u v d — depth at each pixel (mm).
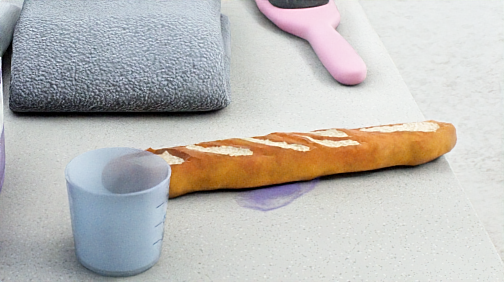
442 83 1571
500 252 1674
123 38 980
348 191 868
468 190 1633
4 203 854
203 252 798
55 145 932
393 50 1551
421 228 821
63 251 799
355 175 889
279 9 1139
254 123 964
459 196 859
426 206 848
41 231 821
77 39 981
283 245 805
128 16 1002
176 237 815
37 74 963
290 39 1116
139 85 959
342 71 1019
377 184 876
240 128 957
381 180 882
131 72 961
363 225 826
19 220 834
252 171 858
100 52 972
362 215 838
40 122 967
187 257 793
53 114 979
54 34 985
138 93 959
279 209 846
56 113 981
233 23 1150
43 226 827
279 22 1126
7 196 863
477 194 1636
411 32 1542
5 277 772
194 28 988
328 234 816
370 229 821
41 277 772
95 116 976
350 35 1125
